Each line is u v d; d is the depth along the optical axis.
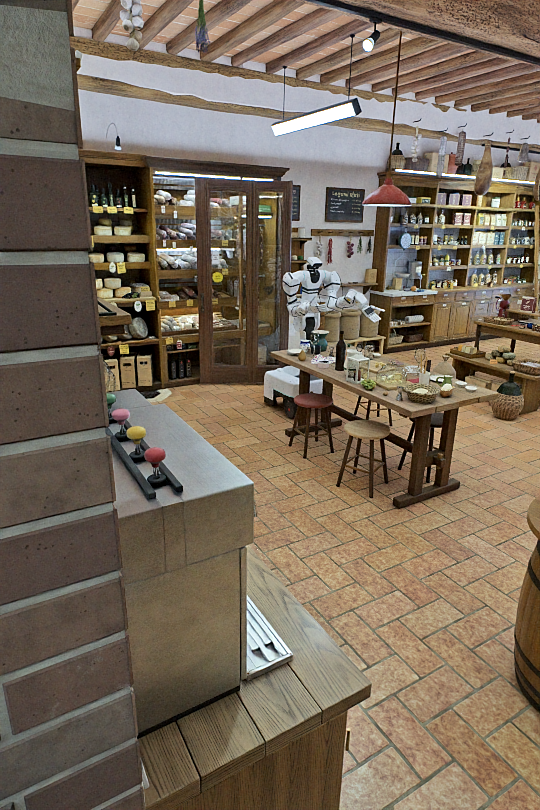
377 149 7.033
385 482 3.778
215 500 0.870
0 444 0.403
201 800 0.894
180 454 1.005
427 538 3.121
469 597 2.628
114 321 1.411
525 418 5.143
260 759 0.947
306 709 1.002
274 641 1.145
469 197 7.884
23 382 0.397
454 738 1.900
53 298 0.391
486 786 1.738
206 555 0.894
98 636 0.500
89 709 0.522
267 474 3.884
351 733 1.912
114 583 0.492
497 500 3.574
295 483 3.760
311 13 3.392
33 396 0.404
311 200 6.740
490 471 4.000
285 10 3.198
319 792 1.081
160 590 0.866
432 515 3.372
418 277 7.765
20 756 0.494
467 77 4.786
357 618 2.473
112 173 5.416
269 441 4.478
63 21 0.340
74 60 0.353
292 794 1.032
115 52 3.887
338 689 1.047
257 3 3.272
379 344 7.540
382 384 3.487
